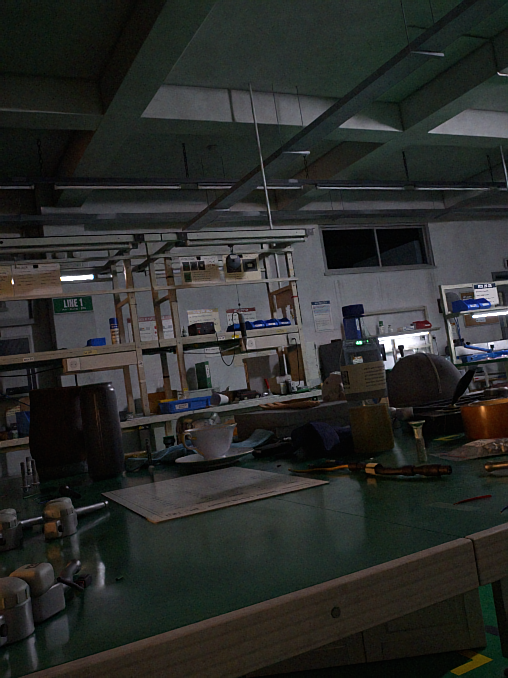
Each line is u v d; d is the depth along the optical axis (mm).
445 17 3803
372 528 528
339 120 5065
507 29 5198
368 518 565
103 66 4908
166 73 4549
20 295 4164
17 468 6940
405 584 425
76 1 4055
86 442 1145
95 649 352
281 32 4794
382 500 630
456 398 1144
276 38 4870
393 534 500
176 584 452
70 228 7265
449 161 8682
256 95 5724
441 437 1034
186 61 5020
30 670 335
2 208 7232
